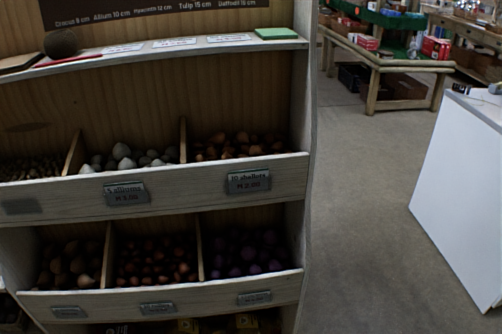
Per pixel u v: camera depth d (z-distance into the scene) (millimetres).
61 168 729
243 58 740
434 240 1833
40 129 749
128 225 974
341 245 1879
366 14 3354
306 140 721
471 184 1487
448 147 1653
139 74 721
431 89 4019
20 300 764
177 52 595
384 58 2943
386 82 3722
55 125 751
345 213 2109
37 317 818
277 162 706
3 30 596
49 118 738
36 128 745
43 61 608
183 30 682
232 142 864
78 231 959
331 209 2147
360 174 2464
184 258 942
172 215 976
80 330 1109
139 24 657
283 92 805
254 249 927
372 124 3153
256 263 998
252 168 704
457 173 1594
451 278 1602
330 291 1614
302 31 653
